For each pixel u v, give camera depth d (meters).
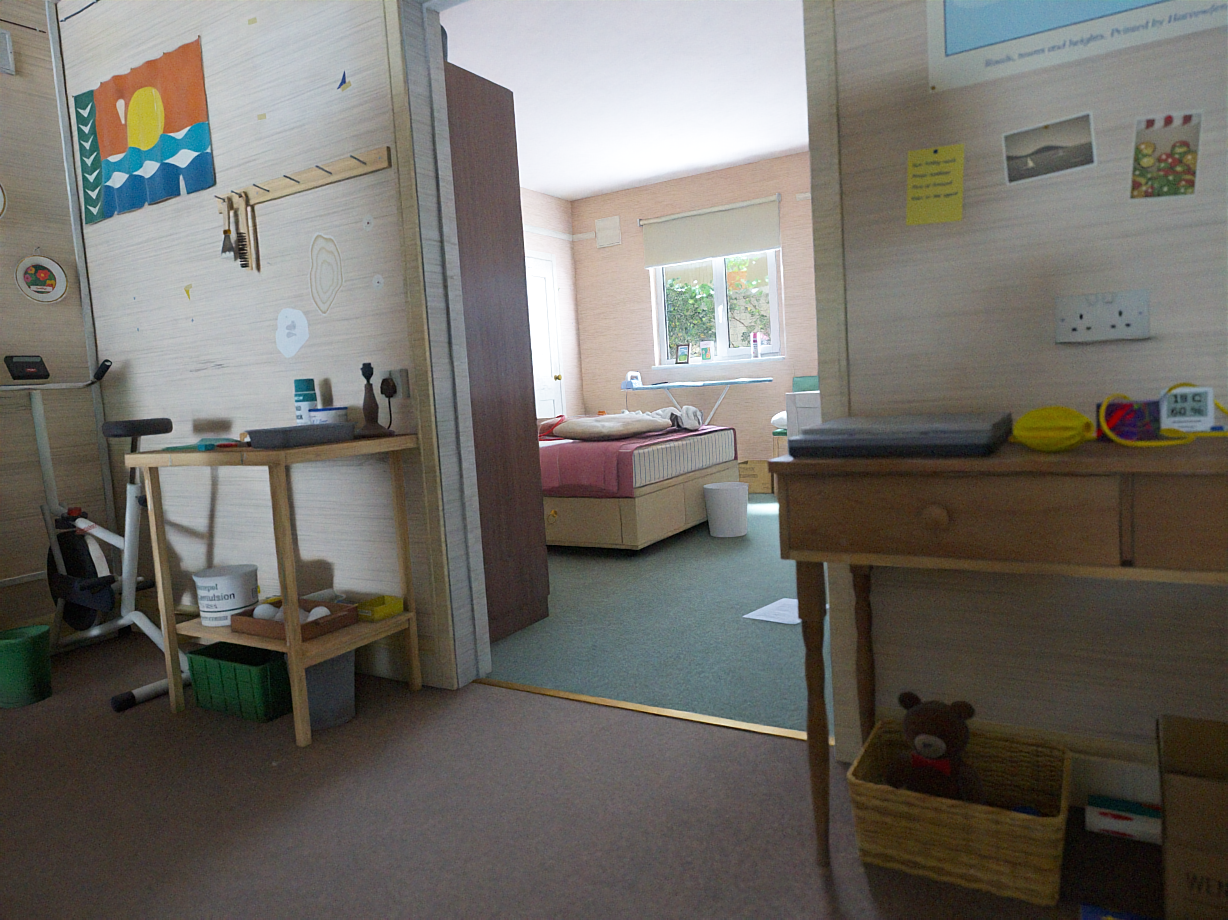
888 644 1.762
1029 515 1.186
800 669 2.417
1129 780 1.536
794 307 6.184
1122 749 1.540
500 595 2.904
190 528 3.087
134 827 1.746
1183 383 1.399
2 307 3.017
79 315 3.245
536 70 4.160
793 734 1.976
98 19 3.045
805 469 1.331
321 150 2.504
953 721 1.495
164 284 3.006
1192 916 1.214
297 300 2.635
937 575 1.694
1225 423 1.417
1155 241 1.441
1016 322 1.568
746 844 1.532
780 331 6.261
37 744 2.231
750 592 3.313
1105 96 1.456
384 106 2.351
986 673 1.665
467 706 2.300
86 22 3.087
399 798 1.796
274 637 2.217
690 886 1.416
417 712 2.280
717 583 3.494
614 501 4.049
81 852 1.659
